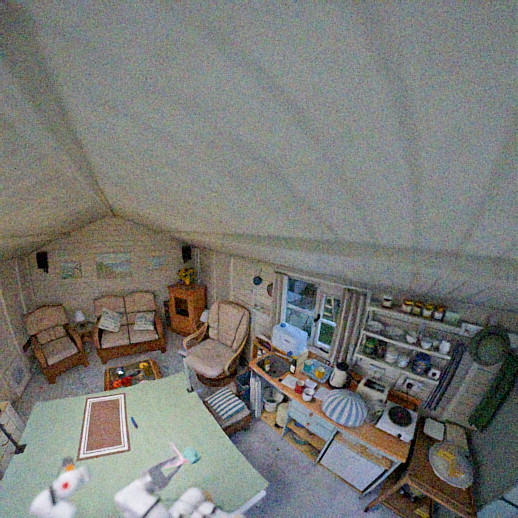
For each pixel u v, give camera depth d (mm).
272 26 84
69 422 612
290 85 145
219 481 552
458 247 280
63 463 233
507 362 393
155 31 91
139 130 283
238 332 2321
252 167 339
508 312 452
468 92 60
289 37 91
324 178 295
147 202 955
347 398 908
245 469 645
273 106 181
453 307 776
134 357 2440
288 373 1470
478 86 51
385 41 65
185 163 392
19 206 481
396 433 633
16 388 852
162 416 974
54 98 160
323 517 505
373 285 1237
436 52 52
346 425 832
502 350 406
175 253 3737
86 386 1515
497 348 430
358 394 1019
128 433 735
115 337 2284
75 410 726
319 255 649
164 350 2752
